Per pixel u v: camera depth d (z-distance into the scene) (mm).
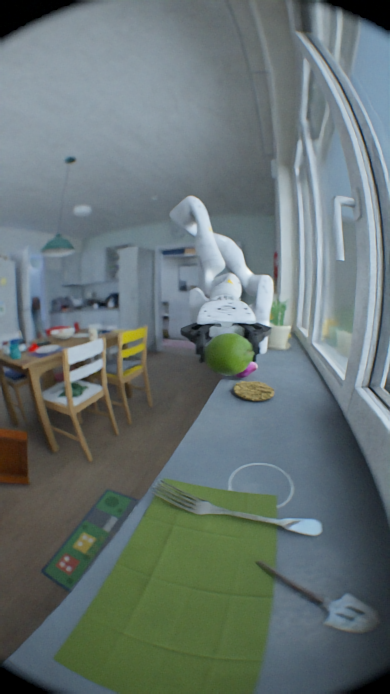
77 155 1258
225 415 432
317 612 70
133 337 1787
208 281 584
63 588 410
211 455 314
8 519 648
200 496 234
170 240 3716
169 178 2033
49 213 2427
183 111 909
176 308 5323
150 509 209
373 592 65
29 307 2637
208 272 587
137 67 413
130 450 1499
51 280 3706
